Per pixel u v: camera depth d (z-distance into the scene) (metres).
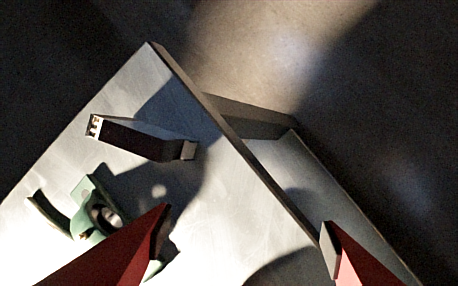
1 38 1.741
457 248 1.263
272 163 1.240
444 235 1.276
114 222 0.574
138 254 0.136
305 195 1.214
